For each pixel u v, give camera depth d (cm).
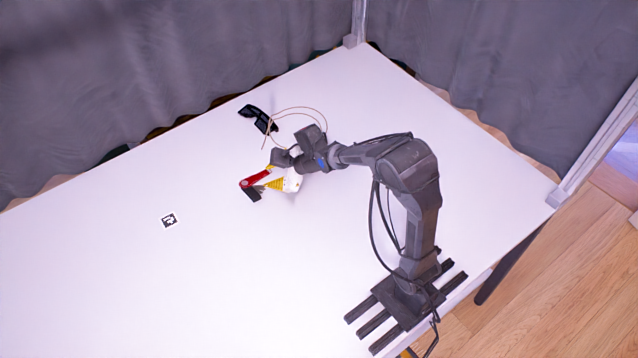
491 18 115.1
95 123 123.4
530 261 195.6
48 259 111.6
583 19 96.1
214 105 182.4
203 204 120.8
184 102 137.3
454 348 174.2
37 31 98.5
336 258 110.6
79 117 118.1
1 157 110.4
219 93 144.8
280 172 126.9
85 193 123.5
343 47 160.4
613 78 98.8
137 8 109.7
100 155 130.0
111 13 106.0
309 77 151.0
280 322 101.2
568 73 105.8
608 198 214.8
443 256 110.5
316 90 147.1
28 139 115.1
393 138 79.4
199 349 97.9
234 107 142.9
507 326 178.9
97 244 113.9
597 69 100.5
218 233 115.3
